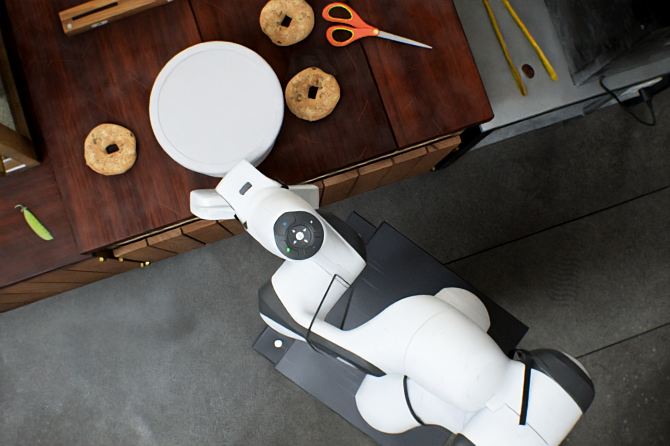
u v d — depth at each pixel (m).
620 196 3.030
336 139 1.947
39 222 2.057
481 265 3.007
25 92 2.074
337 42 1.950
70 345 2.959
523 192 3.022
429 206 3.011
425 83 1.958
